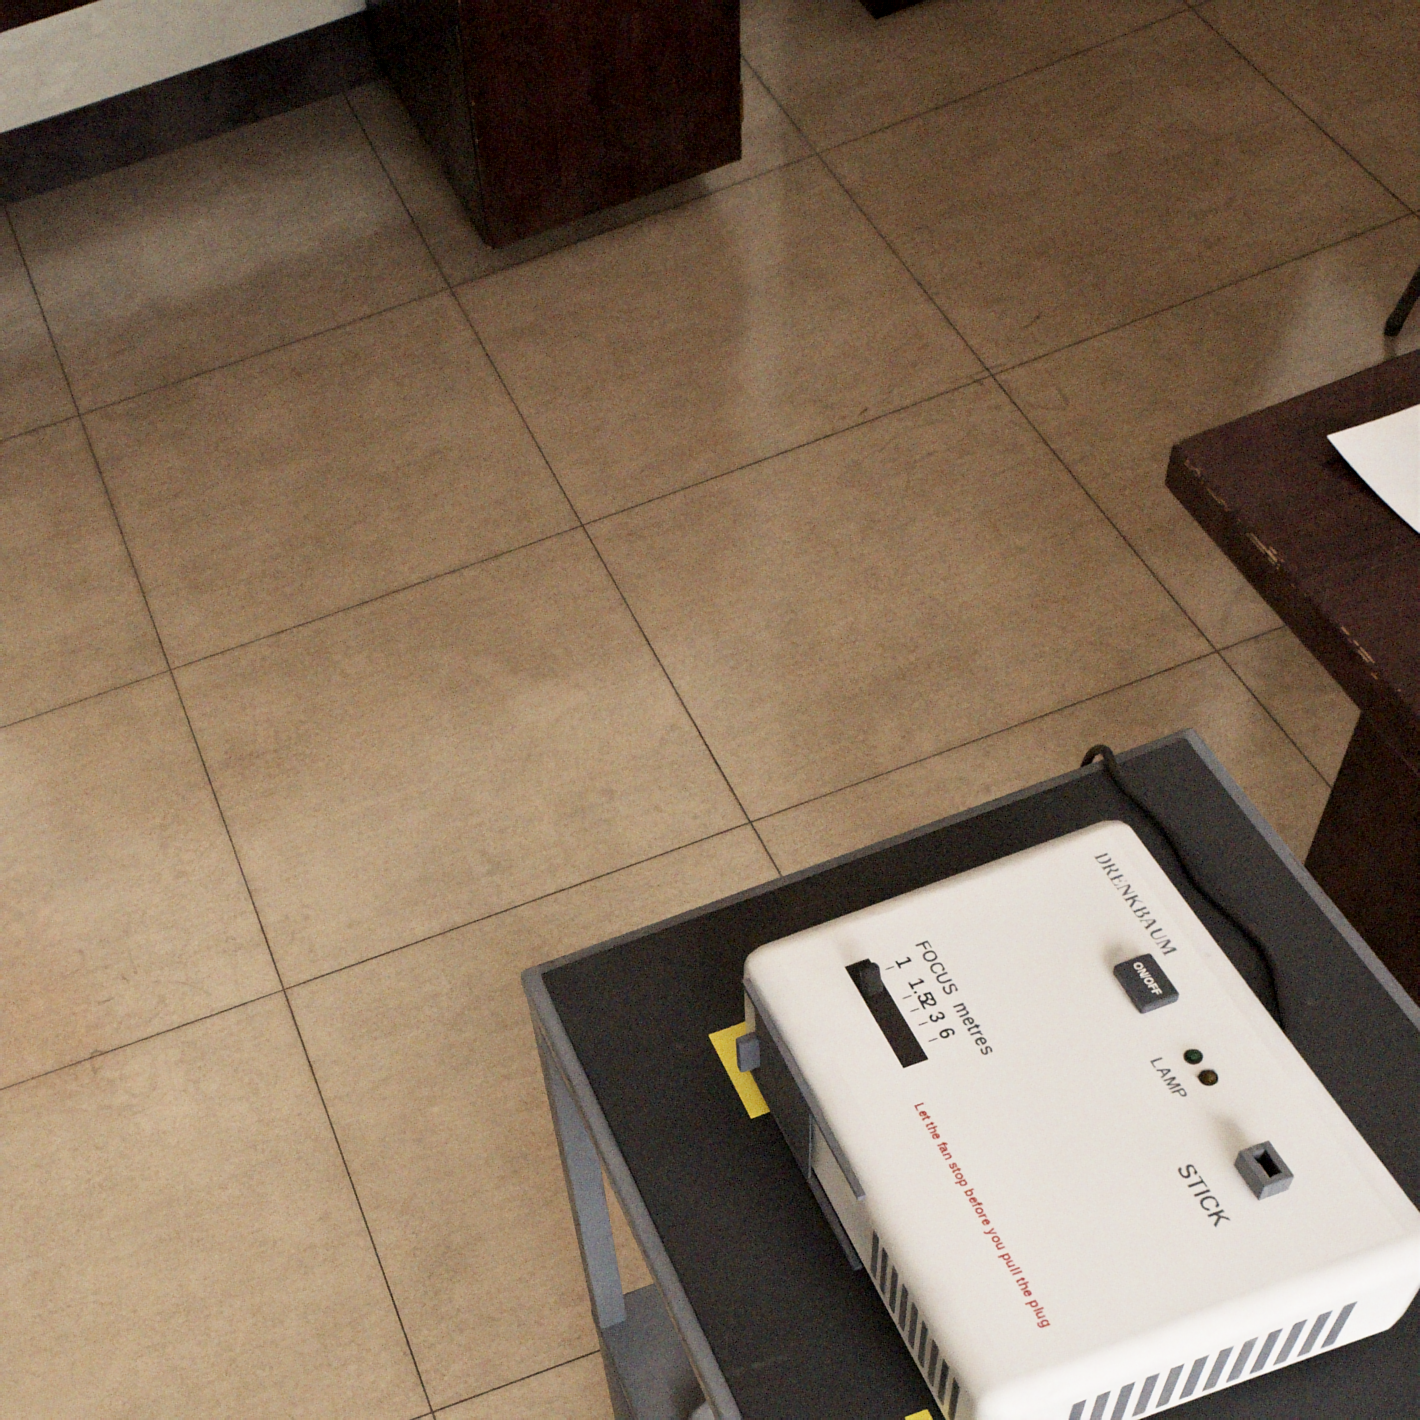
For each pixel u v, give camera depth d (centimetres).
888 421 251.5
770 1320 95.7
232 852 229.0
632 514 250.0
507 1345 187.9
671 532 247.0
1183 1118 87.7
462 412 266.3
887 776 219.6
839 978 94.9
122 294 293.0
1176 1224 84.9
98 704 246.3
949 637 229.6
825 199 278.3
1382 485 126.5
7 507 270.3
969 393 251.8
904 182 277.3
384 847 225.8
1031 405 248.7
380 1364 188.9
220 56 303.2
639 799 223.6
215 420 273.7
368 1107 205.9
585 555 247.2
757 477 249.9
